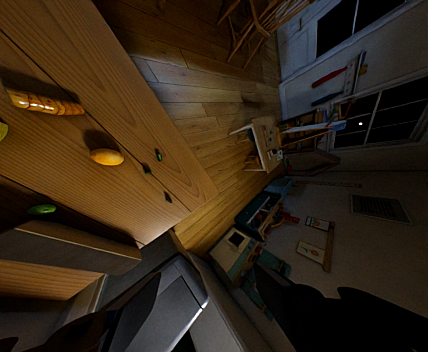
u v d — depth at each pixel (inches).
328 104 83.58
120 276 20.20
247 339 27.11
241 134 67.41
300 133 100.93
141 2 30.20
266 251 57.99
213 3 44.55
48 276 8.43
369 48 60.09
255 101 73.30
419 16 48.74
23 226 6.35
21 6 6.58
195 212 51.12
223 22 48.85
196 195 16.80
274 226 65.50
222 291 42.61
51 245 6.89
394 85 65.85
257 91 73.45
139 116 10.98
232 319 29.90
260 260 54.83
